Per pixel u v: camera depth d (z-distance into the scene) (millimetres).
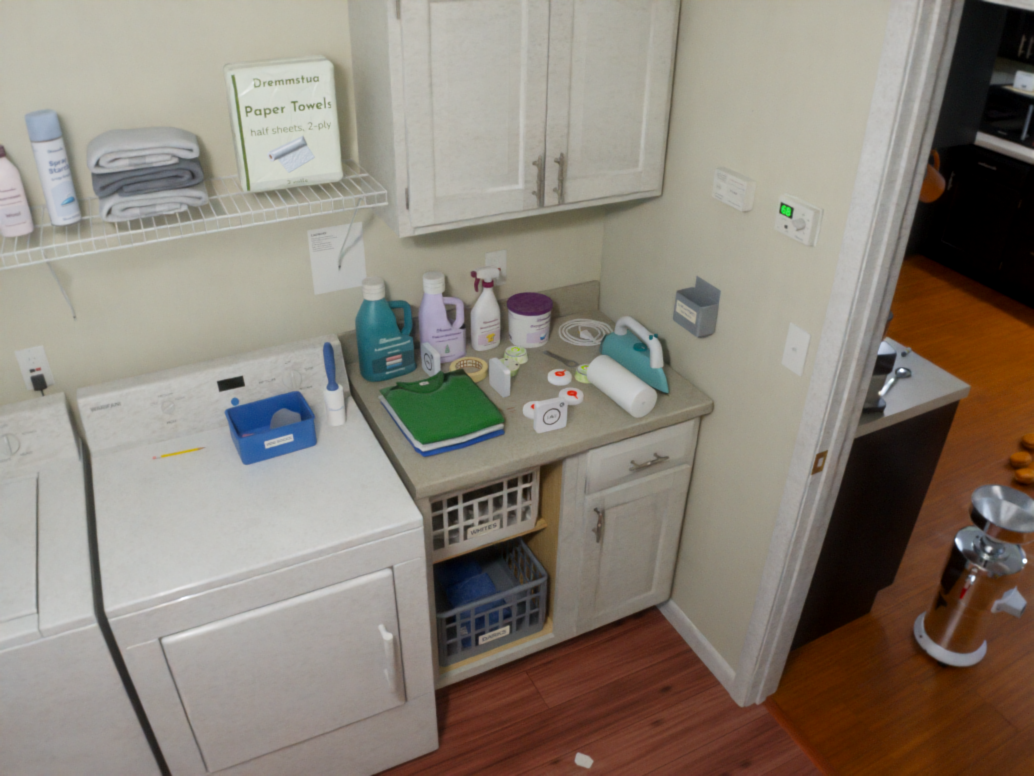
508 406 2210
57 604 1565
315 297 2259
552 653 2626
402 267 2336
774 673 2421
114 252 1953
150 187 1689
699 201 2122
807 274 1829
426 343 2321
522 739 2352
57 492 1859
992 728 2354
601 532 2328
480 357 2430
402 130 1819
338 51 1963
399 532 1809
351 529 1778
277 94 1762
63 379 2044
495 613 2543
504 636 2452
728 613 2427
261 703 1861
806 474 1965
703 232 2137
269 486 1898
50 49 1677
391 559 1838
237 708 1835
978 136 4863
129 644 1625
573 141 2014
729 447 2246
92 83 1750
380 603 1874
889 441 2259
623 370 2203
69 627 1540
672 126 2149
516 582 2660
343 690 1965
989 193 4856
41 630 1514
